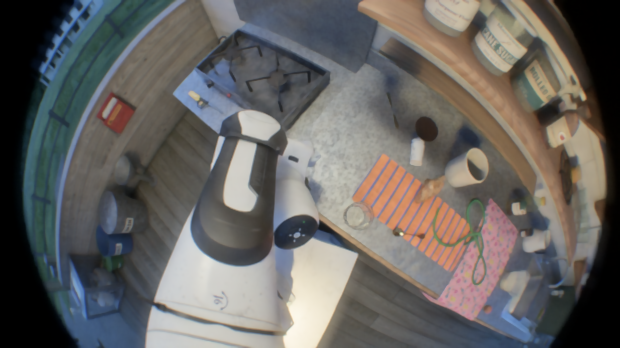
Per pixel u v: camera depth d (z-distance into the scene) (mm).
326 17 726
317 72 909
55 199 1553
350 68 947
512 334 499
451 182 703
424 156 751
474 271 636
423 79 600
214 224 125
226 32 1327
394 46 621
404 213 706
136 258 1484
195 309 92
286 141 296
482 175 606
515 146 548
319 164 746
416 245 681
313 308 636
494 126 562
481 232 682
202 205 134
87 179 944
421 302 1423
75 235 838
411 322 1383
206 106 933
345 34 761
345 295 1460
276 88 877
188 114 1783
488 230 682
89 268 1068
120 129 1091
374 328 1386
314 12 732
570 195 234
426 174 736
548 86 175
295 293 649
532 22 148
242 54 948
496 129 560
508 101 300
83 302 568
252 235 133
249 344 90
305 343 603
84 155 839
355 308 1434
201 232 120
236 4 920
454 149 757
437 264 665
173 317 83
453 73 582
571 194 228
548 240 478
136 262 1474
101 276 1098
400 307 1423
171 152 1706
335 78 955
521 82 262
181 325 80
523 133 286
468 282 638
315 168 743
